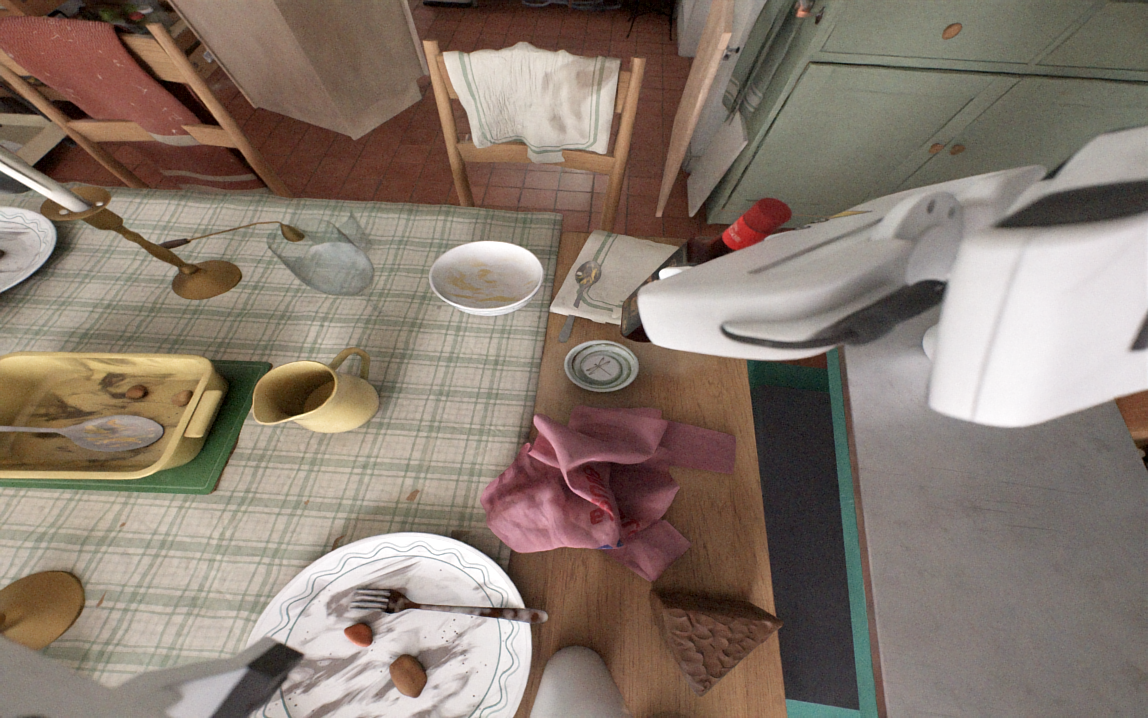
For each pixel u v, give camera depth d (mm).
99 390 483
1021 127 1145
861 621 453
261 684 106
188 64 679
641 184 1769
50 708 72
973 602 441
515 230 625
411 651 374
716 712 364
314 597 387
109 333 530
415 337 534
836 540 817
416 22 2401
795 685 704
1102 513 489
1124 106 1062
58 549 412
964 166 1288
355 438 472
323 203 639
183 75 693
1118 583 454
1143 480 510
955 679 409
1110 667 416
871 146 1238
